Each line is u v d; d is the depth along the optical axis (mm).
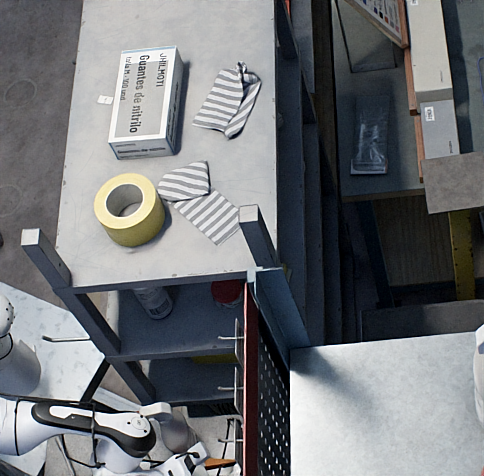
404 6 3193
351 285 3565
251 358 1938
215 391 2691
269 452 2110
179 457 2280
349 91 3092
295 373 1794
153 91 2306
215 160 2267
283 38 2713
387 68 3099
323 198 3319
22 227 4107
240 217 1987
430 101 2950
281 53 2796
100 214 2177
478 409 1643
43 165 4228
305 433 1739
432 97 2935
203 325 2466
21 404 2248
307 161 2959
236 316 2460
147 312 2470
